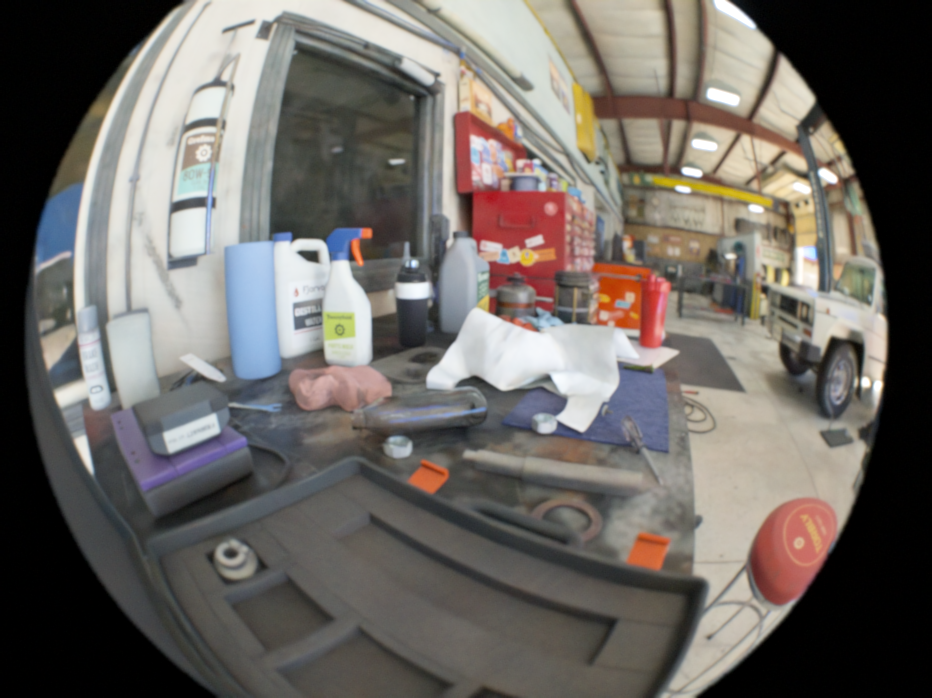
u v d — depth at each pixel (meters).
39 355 0.075
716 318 6.907
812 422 1.837
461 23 1.489
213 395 0.340
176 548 0.181
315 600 0.182
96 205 0.420
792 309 2.410
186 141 0.562
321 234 2.910
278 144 3.027
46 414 0.072
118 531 0.131
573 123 4.377
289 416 0.526
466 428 0.518
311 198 2.902
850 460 0.973
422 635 0.164
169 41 0.360
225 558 0.195
